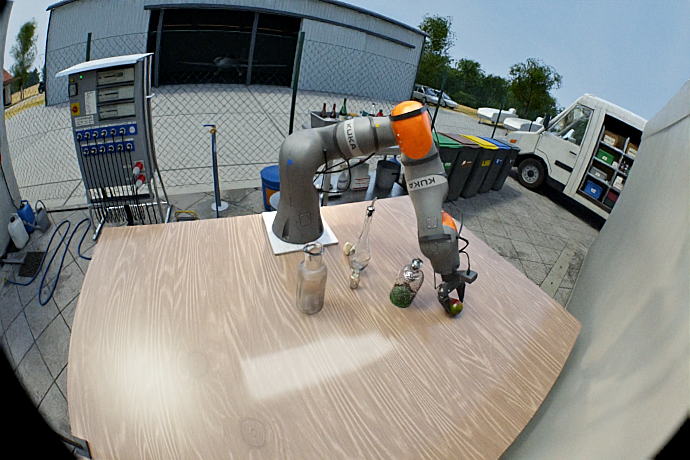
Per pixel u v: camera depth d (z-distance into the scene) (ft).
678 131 1.677
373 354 1.935
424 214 2.310
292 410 1.286
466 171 10.301
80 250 3.274
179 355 1.349
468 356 1.974
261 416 1.159
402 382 1.687
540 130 13.993
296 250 3.015
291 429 1.128
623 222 4.100
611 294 2.320
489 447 1.004
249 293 2.258
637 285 1.573
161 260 2.188
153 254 2.207
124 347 1.090
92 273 1.488
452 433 1.198
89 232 3.919
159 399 0.887
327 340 1.994
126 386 0.787
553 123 13.164
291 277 2.624
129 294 1.595
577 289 5.309
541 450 0.790
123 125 3.779
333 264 2.973
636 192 3.910
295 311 2.218
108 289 1.477
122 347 1.076
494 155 11.420
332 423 1.251
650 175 3.054
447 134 10.209
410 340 2.132
